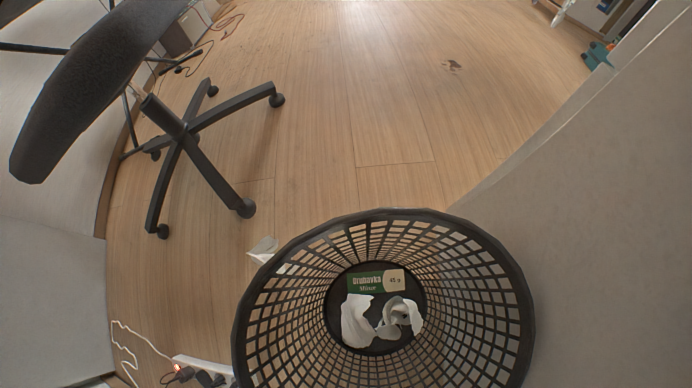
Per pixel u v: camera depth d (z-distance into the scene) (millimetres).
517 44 669
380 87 569
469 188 462
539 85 569
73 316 245
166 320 402
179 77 738
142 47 115
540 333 112
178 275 444
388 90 564
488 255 228
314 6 815
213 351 378
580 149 82
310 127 540
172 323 400
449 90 557
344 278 422
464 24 709
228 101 479
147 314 406
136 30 96
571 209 96
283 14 812
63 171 307
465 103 539
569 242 98
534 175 139
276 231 464
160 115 340
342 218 155
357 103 554
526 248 154
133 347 364
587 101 69
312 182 493
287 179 500
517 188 166
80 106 82
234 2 1037
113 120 550
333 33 689
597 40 915
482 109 531
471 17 745
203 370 323
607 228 62
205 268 447
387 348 368
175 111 645
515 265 132
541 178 130
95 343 290
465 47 636
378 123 529
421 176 479
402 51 625
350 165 498
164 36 651
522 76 584
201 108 621
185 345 380
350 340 353
